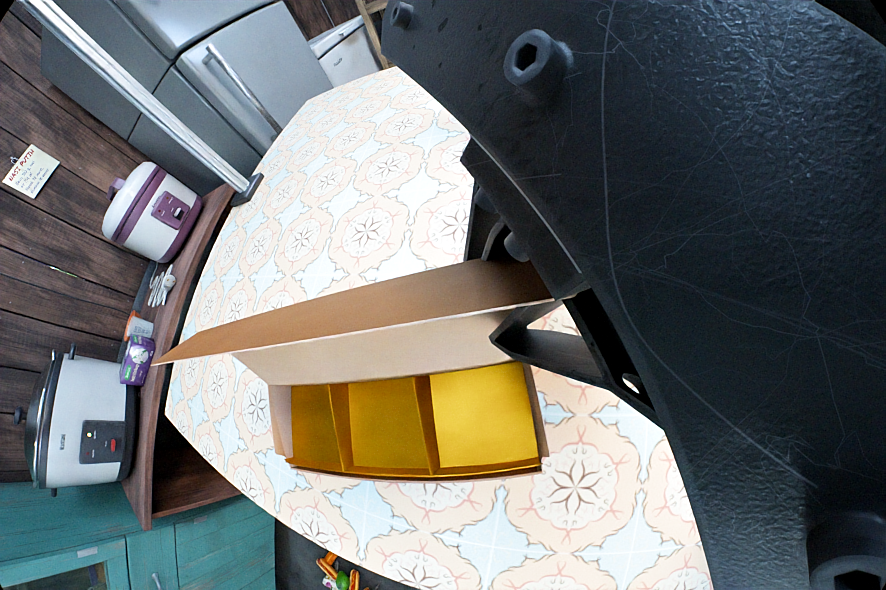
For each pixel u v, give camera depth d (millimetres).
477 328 90
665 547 71
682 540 69
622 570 74
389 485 128
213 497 454
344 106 344
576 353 57
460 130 228
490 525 106
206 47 260
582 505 98
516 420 112
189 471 513
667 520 78
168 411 210
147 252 442
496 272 51
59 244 249
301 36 543
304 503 133
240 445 163
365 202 220
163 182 415
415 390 117
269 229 257
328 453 128
